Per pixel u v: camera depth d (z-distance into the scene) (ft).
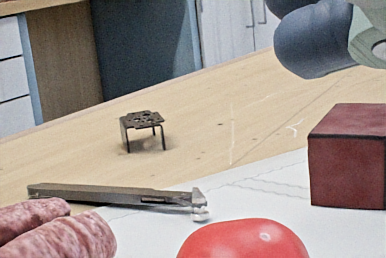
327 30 0.343
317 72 0.363
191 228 1.422
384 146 1.358
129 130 2.216
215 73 2.961
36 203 1.345
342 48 0.343
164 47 8.594
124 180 1.756
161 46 8.622
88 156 1.989
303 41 0.351
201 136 2.065
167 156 1.911
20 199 1.698
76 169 1.884
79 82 9.247
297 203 1.490
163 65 8.693
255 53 3.341
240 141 1.975
